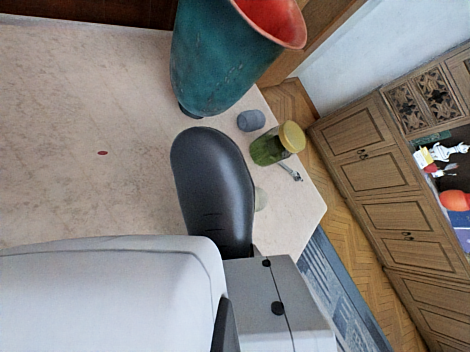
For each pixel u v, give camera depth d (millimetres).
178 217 307
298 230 477
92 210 244
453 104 1009
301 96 1887
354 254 1550
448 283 1371
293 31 232
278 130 362
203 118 405
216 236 165
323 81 1704
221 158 164
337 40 1471
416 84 1073
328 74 1648
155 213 288
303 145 373
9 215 201
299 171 567
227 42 185
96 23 338
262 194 369
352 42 1425
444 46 1123
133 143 301
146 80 349
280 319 66
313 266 1185
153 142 321
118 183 271
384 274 1769
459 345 1538
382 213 1501
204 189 169
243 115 422
